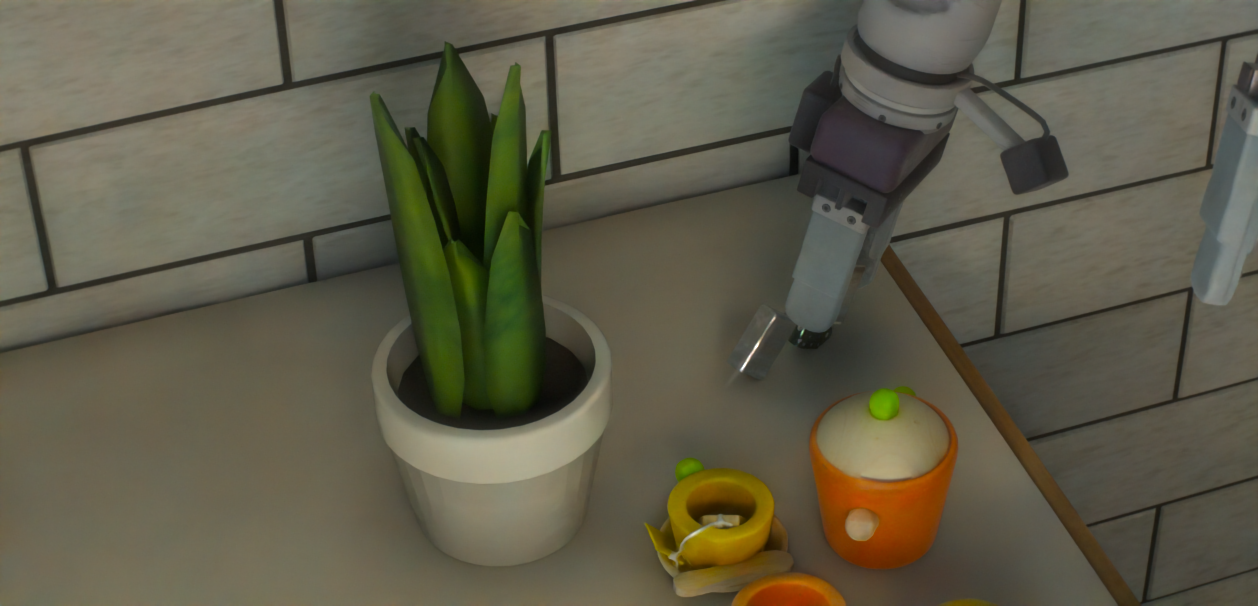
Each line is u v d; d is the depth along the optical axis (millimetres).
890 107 1282
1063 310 1683
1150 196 1647
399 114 1410
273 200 1416
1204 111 1618
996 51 1530
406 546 1275
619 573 1257
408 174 1123
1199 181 1655
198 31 1335
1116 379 1743
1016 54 1539
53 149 1347
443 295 1167
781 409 1354
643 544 1273
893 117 1282
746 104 1490
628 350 1396
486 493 1213
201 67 1348
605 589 1248
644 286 1442
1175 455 1813
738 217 1492
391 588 1251
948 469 1217
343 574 1260
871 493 1206
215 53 1346
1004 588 1241
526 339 1199
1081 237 1648
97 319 1423
